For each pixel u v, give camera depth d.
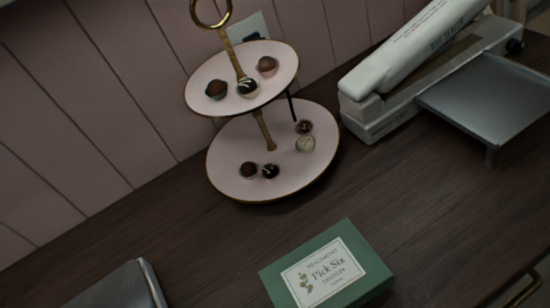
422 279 0.457
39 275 0.618
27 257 0.652
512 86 0.560
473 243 0.470
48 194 0.615
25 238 0.638
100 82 0.564
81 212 0.665
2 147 0.544
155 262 0.576
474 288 0.435
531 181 0.504
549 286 0.857
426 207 0.519
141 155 0.662
